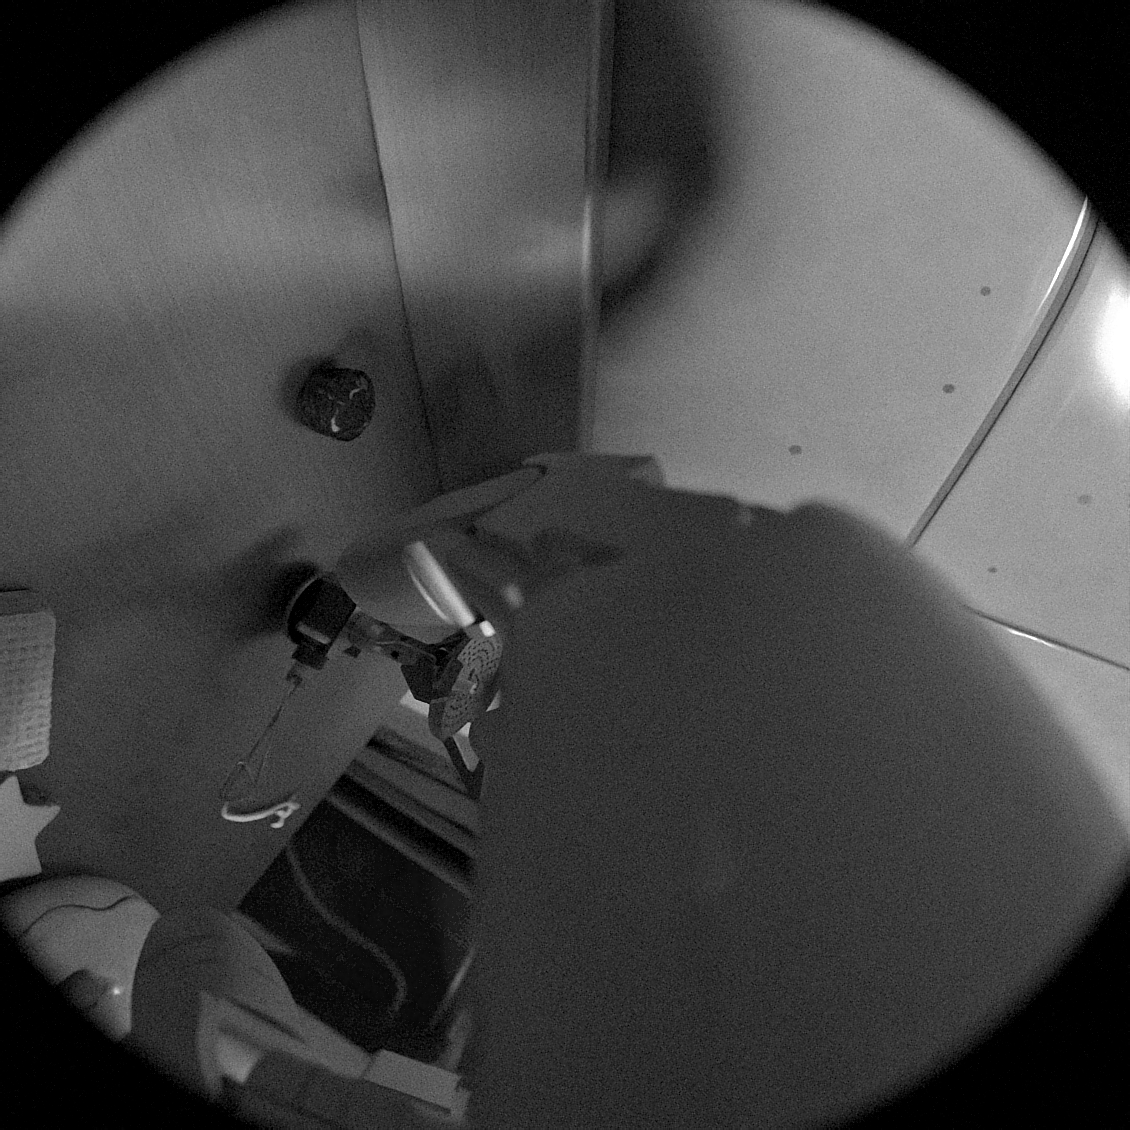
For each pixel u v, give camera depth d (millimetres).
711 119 142
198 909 84
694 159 152
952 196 129
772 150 141
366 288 202
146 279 133
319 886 1542
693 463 233
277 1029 69
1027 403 156
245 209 148
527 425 239
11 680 124
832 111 128
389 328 221
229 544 193
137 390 143
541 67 137
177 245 136
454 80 148
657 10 126
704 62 132
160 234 130
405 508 280
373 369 223
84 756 167
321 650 227
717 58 130
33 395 120
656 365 208
